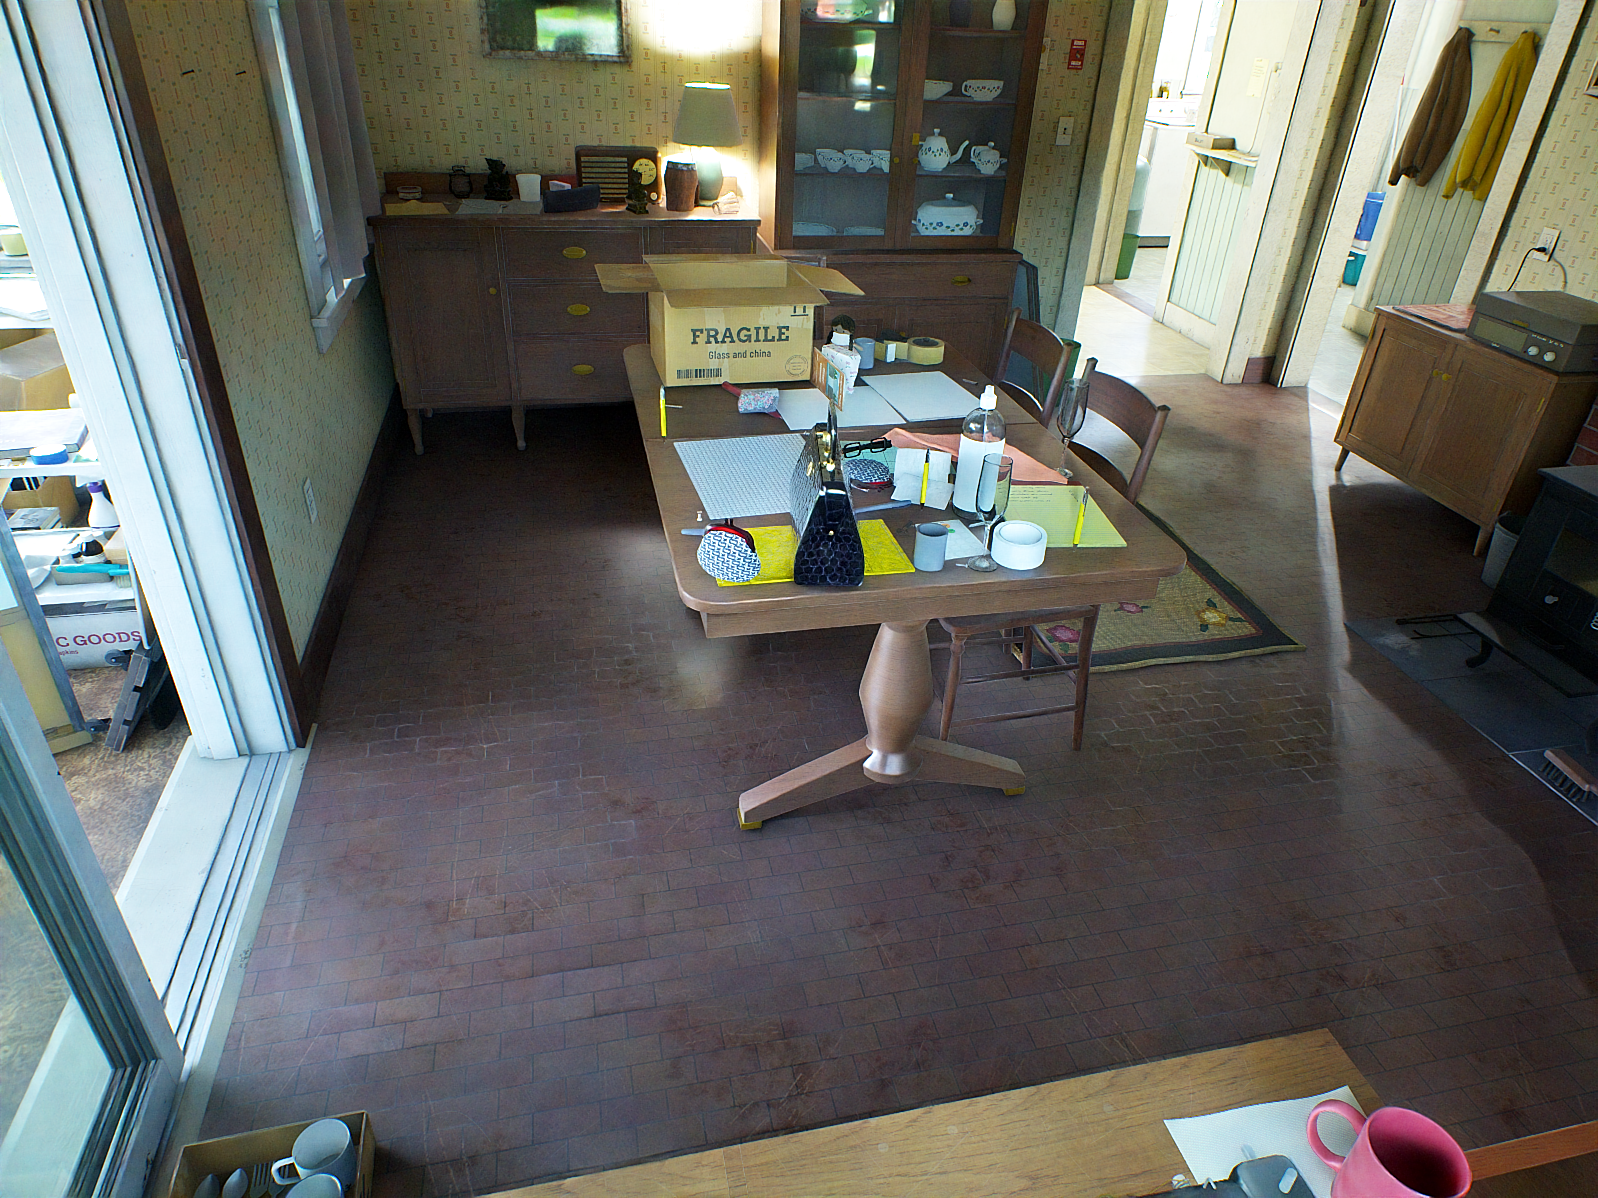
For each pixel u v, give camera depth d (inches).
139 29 73.96
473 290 149.44
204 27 88.41
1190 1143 37.25
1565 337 130.35
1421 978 81.15
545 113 157.17
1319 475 170.10
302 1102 68.08
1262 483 166.08
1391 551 146.76
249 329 94.22
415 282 147.08
